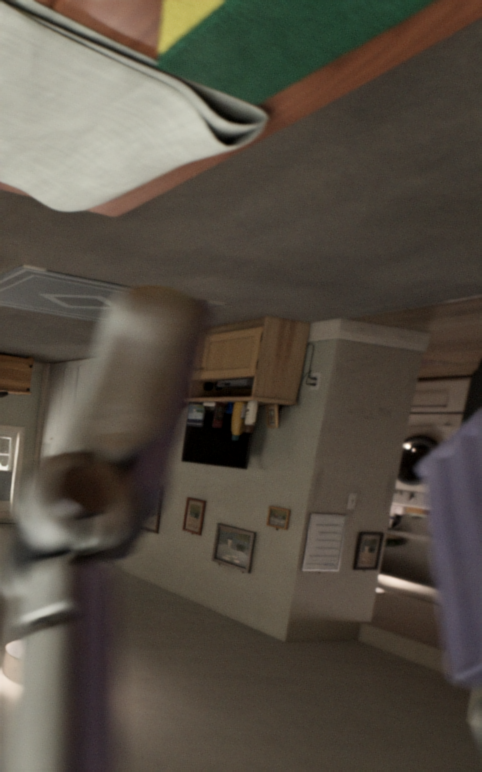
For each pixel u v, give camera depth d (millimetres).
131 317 84
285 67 275
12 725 59
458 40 1546
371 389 4597
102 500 65
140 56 314
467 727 3521
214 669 3958
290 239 2887
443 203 2422
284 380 4595
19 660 62
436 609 6334
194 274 3564
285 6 241
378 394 4628
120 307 85
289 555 4691
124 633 4500
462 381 6640
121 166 405
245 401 4682
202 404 5146
